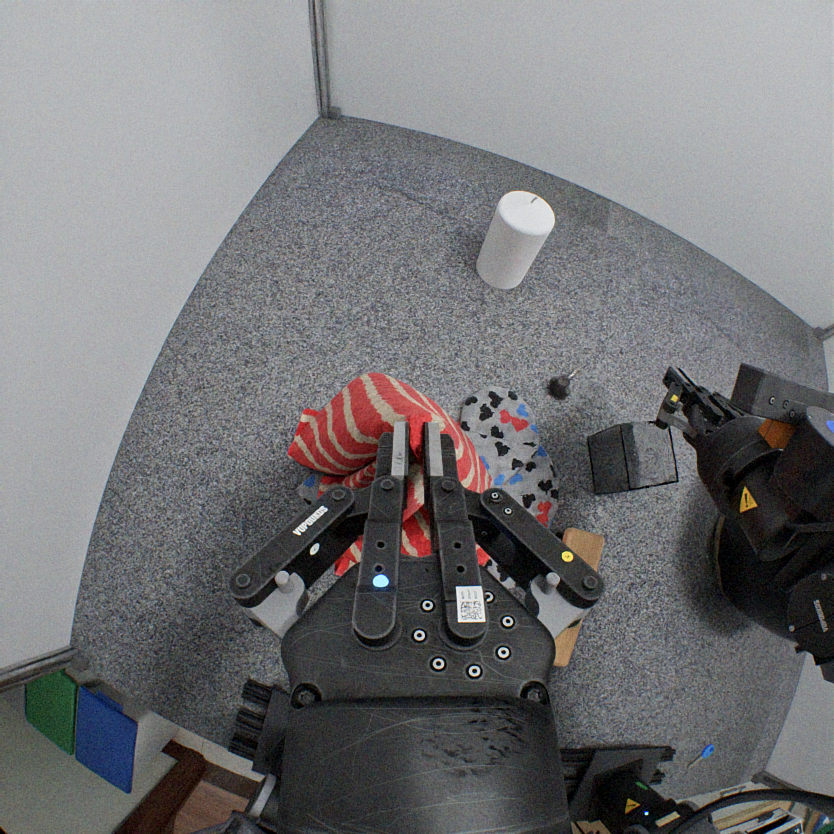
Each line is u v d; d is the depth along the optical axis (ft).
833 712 1.001
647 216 1.994
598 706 1.289
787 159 1.183
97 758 1.733
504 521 0.453
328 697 0.280
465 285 1.703
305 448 1.368
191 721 1.087
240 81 1.159
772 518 0.632
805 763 0.957
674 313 1.835
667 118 1.360
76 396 1.025
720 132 1.279
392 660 0.316
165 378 1.438
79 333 0.963
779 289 1.955
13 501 0.783
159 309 1.364
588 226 1.908
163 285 1.334
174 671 1.139
